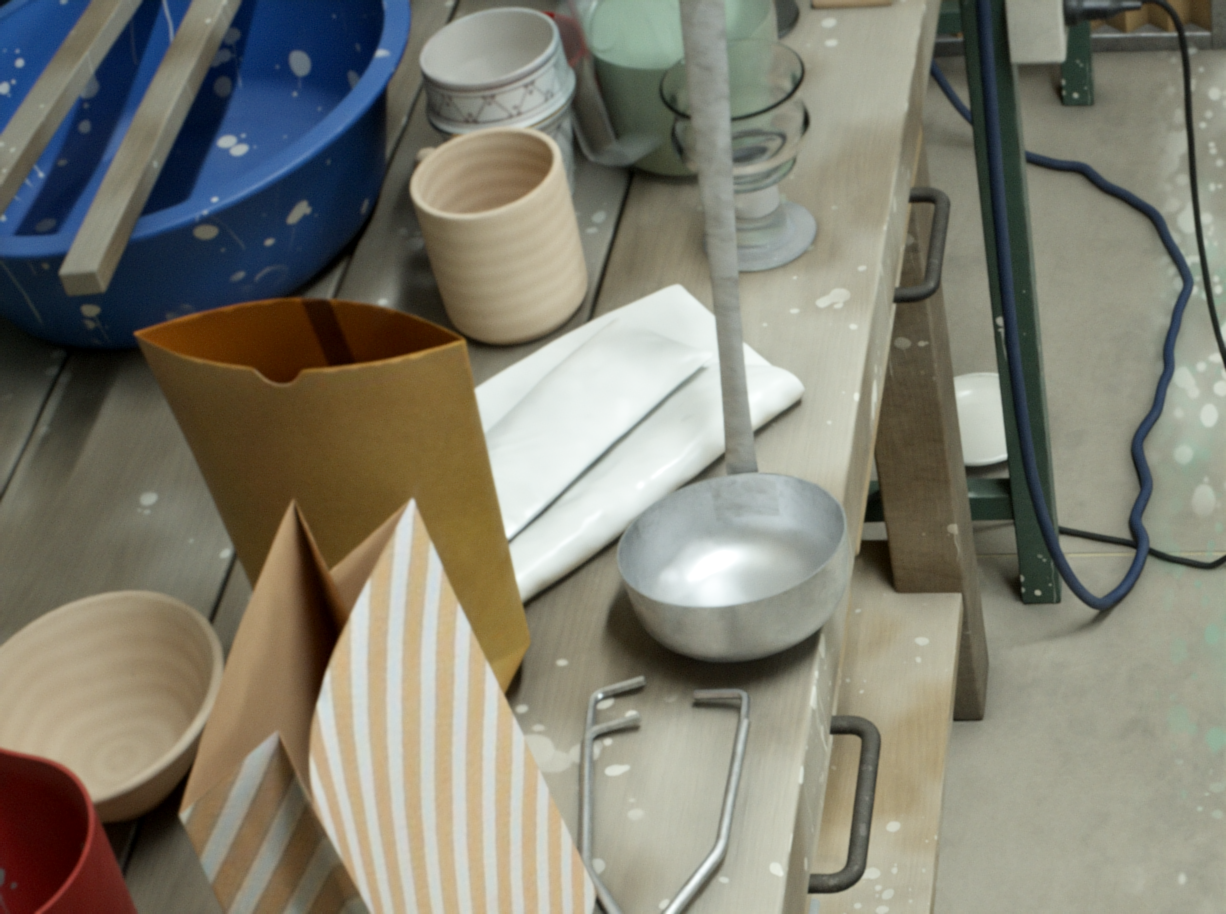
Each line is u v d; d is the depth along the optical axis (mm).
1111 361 2452
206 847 771
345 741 797
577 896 998
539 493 1154
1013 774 2108
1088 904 2015
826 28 1450
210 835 769
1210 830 2059
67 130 1393
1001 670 2187
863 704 1952
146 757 1071
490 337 1258
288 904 818
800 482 1129
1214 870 2031
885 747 1922
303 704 868
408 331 972
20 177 1211
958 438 1967
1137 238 2580
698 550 1146
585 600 1141
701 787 1063
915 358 1836
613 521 1152
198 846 767
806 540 1144
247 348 993
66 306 1234
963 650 2080
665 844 1043
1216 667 2177
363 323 978
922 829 1867
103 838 922
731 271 1117
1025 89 2774
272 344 993
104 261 1142
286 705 851
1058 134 2712
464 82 1242
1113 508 2314
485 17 1291
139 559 1178
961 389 2415
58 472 1225
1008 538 2294
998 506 2152
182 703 1081
